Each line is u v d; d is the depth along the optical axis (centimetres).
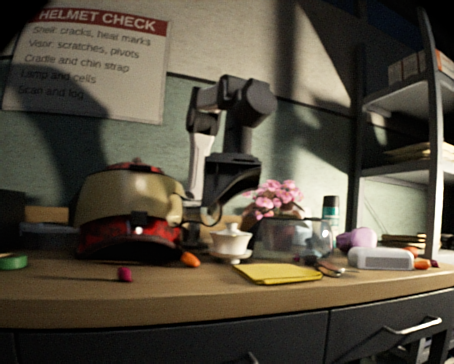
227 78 46.8
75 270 40.5
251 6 97.6
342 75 115.5
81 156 79.9
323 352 42.9
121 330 30.8
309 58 108.5
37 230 55.2
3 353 25.6
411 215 137.4
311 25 108.3
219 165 42.9
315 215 113.3
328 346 42.5
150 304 31.5
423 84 91.5
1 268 35.5
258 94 40.5
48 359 27.6
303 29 106.8
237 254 51.5
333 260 65.6
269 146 103.5
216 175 42.1
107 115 81.3
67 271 39.4
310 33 108.2
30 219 73.5
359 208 115.4
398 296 48.0
